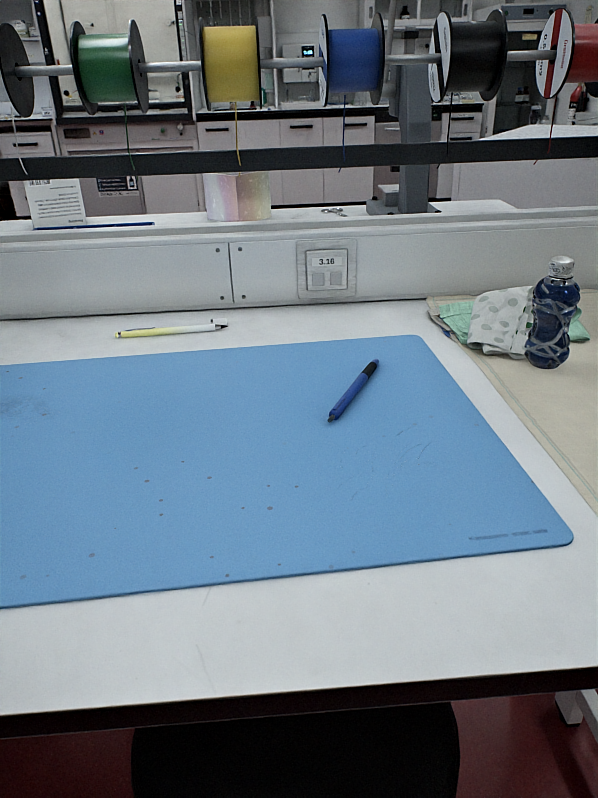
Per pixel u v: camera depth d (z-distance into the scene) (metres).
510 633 0.354
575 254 0.850
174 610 0.377
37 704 0.323
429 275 0.849
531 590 0.383
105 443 0.545
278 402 0.603
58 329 0.805
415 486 0.476
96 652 0.351
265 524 0.441
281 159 0.876
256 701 0.326
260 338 0.758
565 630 0.355
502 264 0.849
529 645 0.346
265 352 0.712
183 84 5.184
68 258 0.804
